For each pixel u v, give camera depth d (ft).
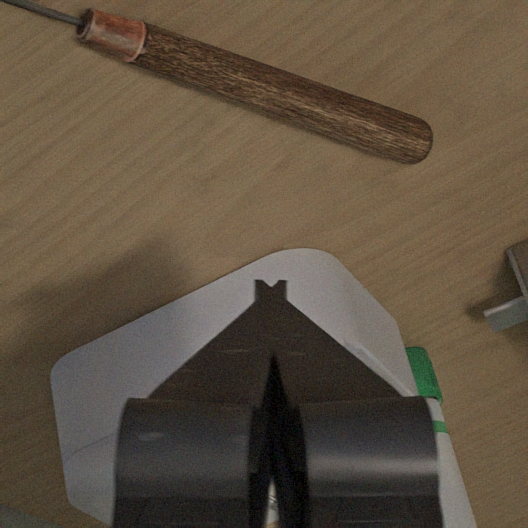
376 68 1.186
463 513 1.466
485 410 1.773
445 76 1.214
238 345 0.762
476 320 1.577
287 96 1.137
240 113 1.198
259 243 1.362
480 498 2.013
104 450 1.360
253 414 0.654
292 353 0.752
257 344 0.764
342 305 1.353
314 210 1.337
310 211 1.337
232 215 1.316
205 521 0.615
